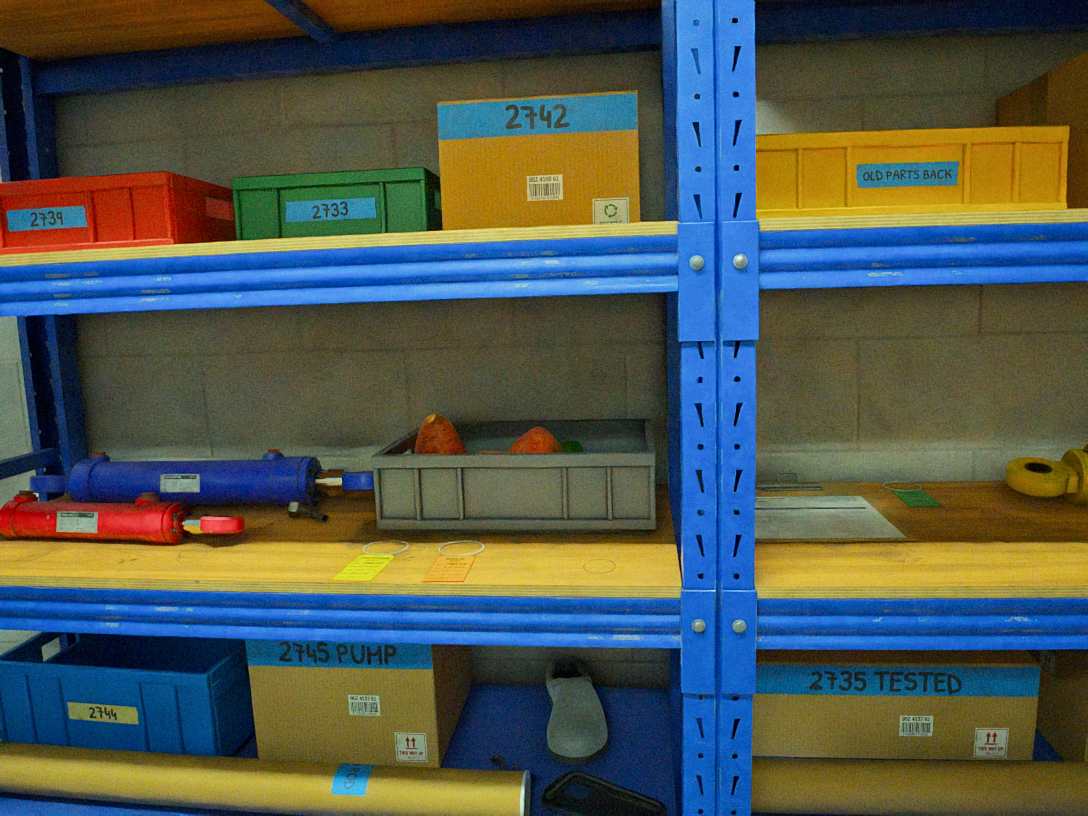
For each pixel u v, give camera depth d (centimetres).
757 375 135.9
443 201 110.0
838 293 132.4
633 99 105.3
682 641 89.8
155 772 110.3
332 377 144.3
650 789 113.9
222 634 96.5
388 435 144.7
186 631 97.0
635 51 128.1
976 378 131.9
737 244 82.7
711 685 90.2
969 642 86.5
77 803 112.9
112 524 110.2
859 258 81.9
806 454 136.9
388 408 144.0
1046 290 128.6
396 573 96.7
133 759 112.2
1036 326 129.6
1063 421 131.3
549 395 140.4
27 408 144.5
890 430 134.7
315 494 129.4
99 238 110.7
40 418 147.8
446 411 142.9
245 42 132.9
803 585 88.2
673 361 130.2
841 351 133.7
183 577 97.1
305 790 107.1
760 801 104.7
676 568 95.3
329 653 119.7
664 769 118.7
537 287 86.0
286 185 115.6
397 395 143.4
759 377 135.9
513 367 140.3
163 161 141.8
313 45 129.9
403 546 107.4
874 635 87.9
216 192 121.7
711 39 80.3
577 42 125.3
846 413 135.1
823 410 135.5
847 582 88.5
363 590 93.7
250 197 117.1
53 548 110.3
